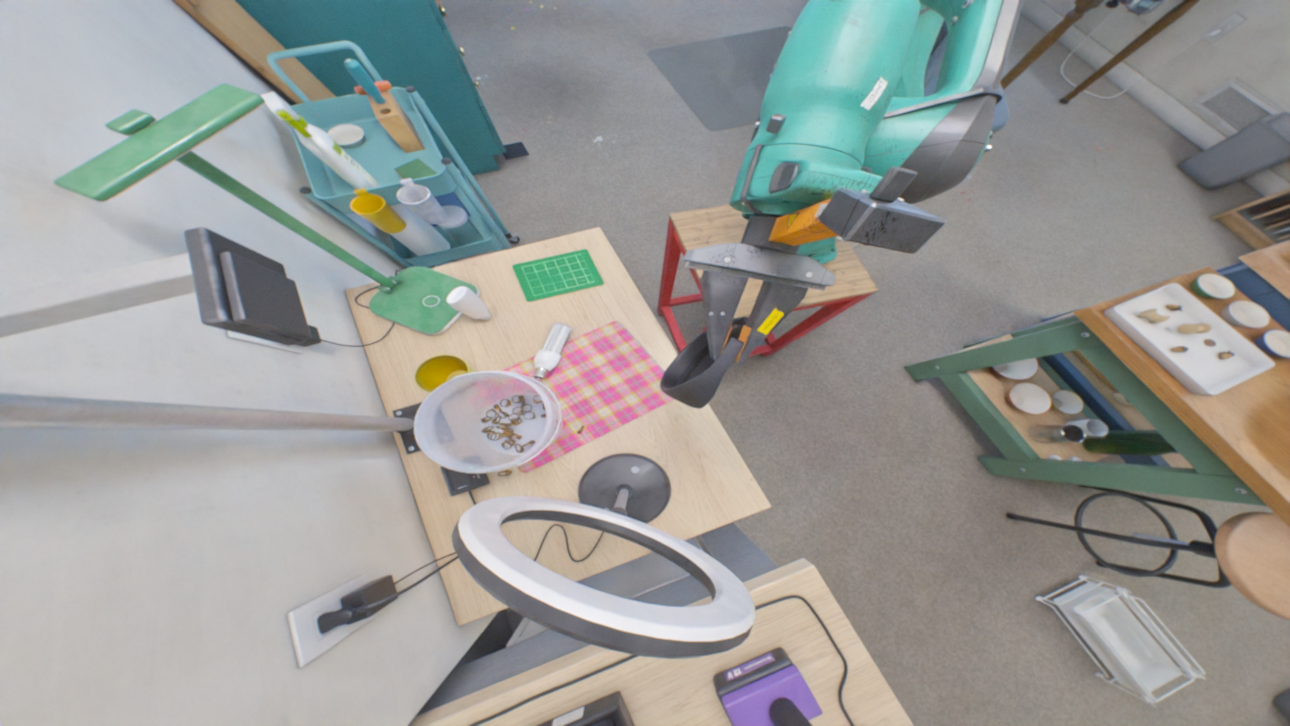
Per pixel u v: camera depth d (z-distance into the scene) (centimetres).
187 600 33.5
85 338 36.2
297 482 49.3
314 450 54.3
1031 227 188.6
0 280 32.8
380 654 47.9
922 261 179.0
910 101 29.9
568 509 41.4
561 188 185.2
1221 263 185.7
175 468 37.7
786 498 140.3
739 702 45.4
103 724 26.2
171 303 45.8
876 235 18.3
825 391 155.1
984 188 196.2
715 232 90.1
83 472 31.5
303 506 48.4
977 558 135.9
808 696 45.8
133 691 28.2
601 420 75.3
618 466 70.9
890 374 158.8
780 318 33.5
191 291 23.5
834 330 164.7
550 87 208.7
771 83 26.6
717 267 31.4
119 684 27.7
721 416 149.8
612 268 87.6
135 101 56.2
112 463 33.5
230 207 63.5
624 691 49.9
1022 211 191.9
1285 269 85.6
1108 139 212.3
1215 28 191.5
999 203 193.1
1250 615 133.1
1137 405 93.3
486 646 108.3
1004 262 180.7
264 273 23.1
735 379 155.3
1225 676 126.6
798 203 26.5
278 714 35.4
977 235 185.6
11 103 40.6
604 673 50.4
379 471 64.6
